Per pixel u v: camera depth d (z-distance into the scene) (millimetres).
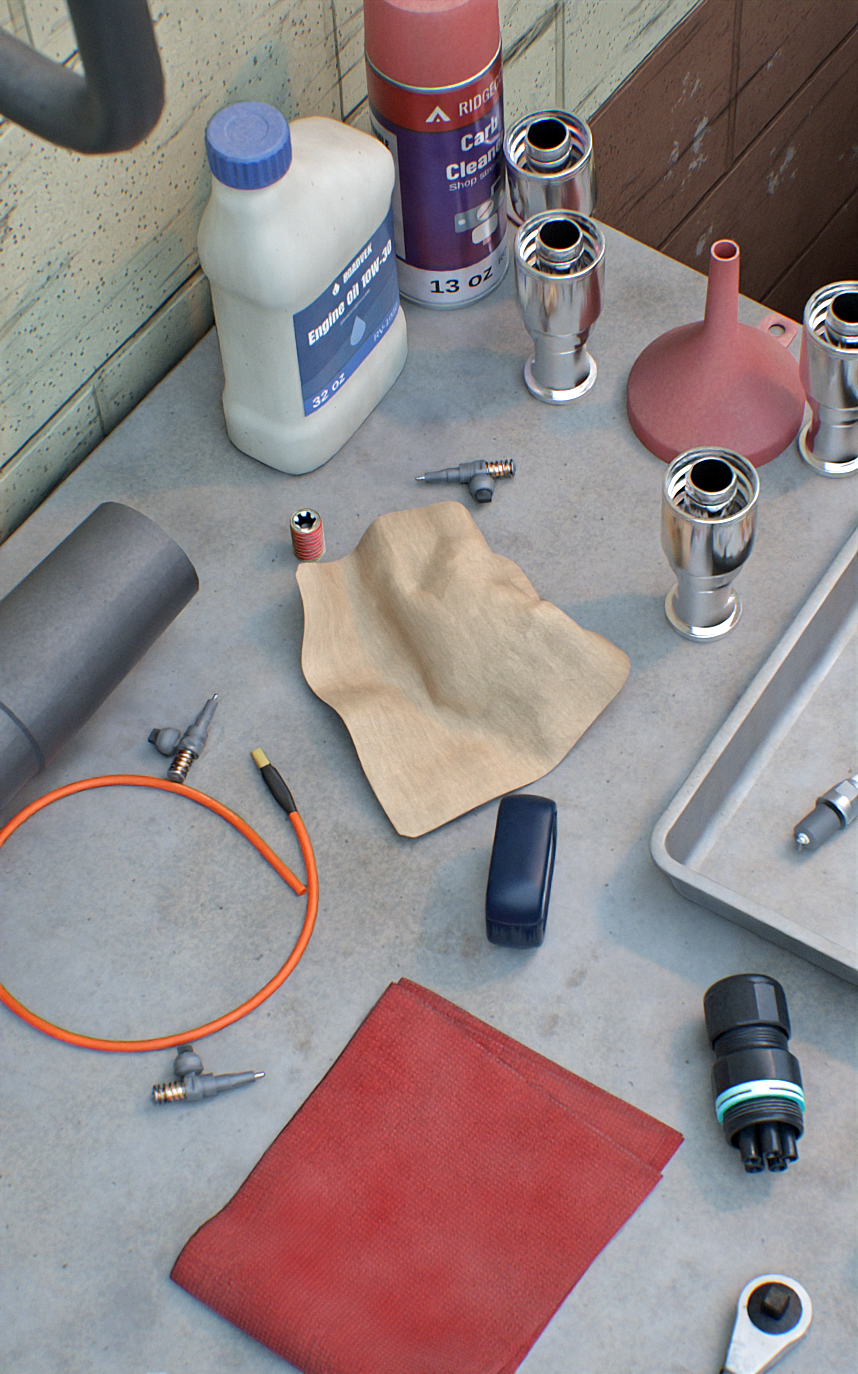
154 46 860
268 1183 1321
